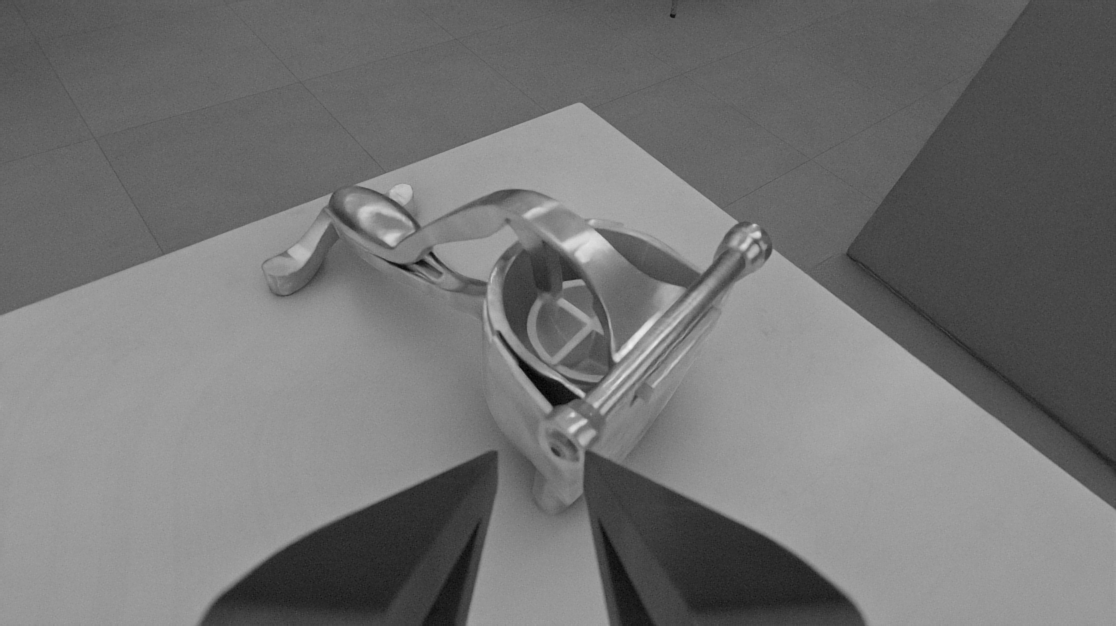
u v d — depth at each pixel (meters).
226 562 0.213
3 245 1.218
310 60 1.743
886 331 0.698
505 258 0.208
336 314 0.284
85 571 0.207
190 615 0.202
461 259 0.315
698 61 1.982
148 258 1.237
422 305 0.293
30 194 1.310
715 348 0.296
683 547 0.086
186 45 1.722
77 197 1.319
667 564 0.080
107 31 1.722
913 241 0.698
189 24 1.790
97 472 0.228
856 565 0.237
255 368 0.262
